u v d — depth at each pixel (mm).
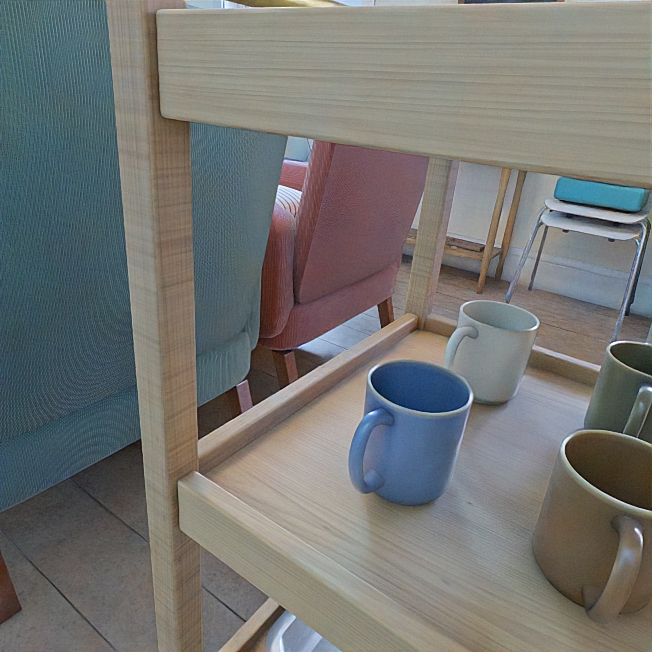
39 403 799
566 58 164
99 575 951
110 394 932
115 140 665
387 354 658
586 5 157
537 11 165
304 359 1780
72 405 866
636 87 156
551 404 578
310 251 1287
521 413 555
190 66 258
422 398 453
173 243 319
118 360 874
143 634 857
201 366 1098
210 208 858
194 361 367
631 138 160
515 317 585
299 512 399
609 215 1965
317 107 222
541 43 167
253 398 1532
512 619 330
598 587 325
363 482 386
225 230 919
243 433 458
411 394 454
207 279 945
